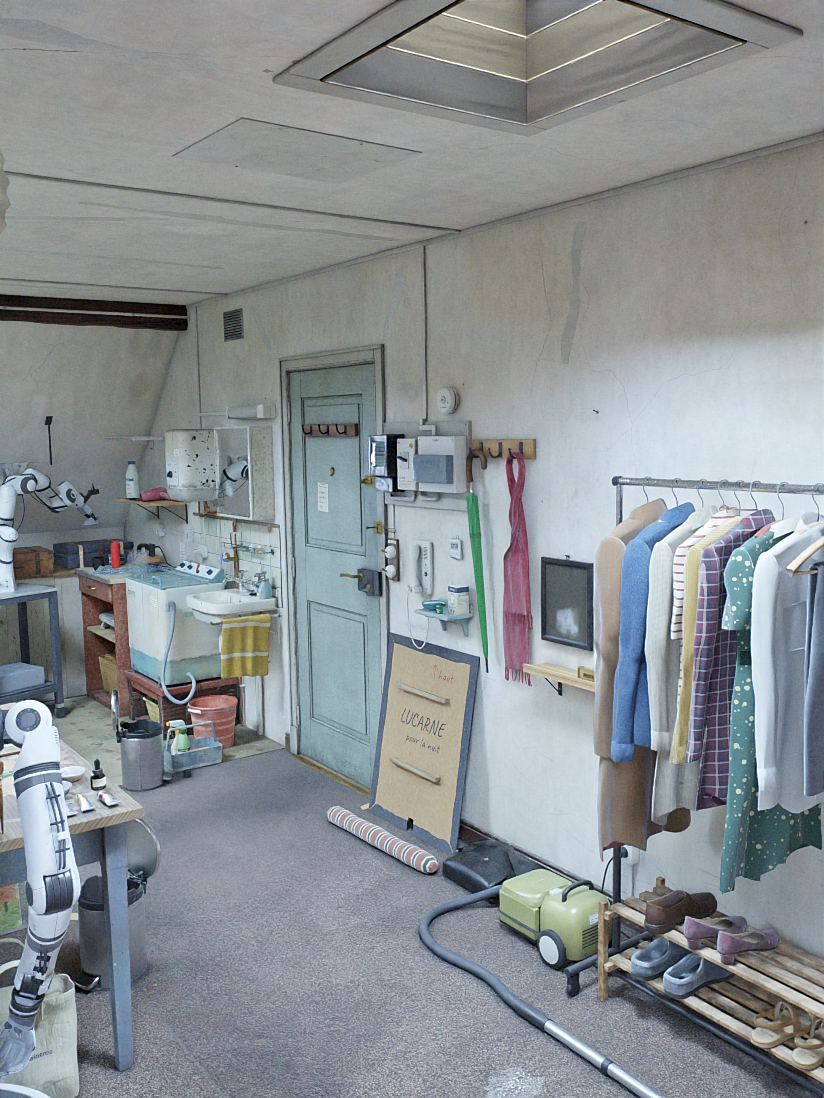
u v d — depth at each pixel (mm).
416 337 4191
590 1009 2972
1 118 2414
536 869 3740
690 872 3224
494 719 3978
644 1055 2752
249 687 5789
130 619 5949
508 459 3690
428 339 4125
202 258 4425
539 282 3566
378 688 4658
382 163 2868
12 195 3196
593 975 3155
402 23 1851
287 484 5187
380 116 2449
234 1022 2937
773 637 2371
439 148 2740
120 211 3454
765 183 2800
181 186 3116
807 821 2684
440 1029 2886
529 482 3696
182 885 3829
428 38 2292
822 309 2691
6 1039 2180
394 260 4274
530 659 3772
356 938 3409
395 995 3063
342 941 3390
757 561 2458
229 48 1996
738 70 2171
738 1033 2634
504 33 2420
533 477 3676
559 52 2371
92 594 6267
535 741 3787
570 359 3473
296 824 4400
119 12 1816
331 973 3193
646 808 2905
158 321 5968
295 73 2102
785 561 2387
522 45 2456
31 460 6426
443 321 4034
